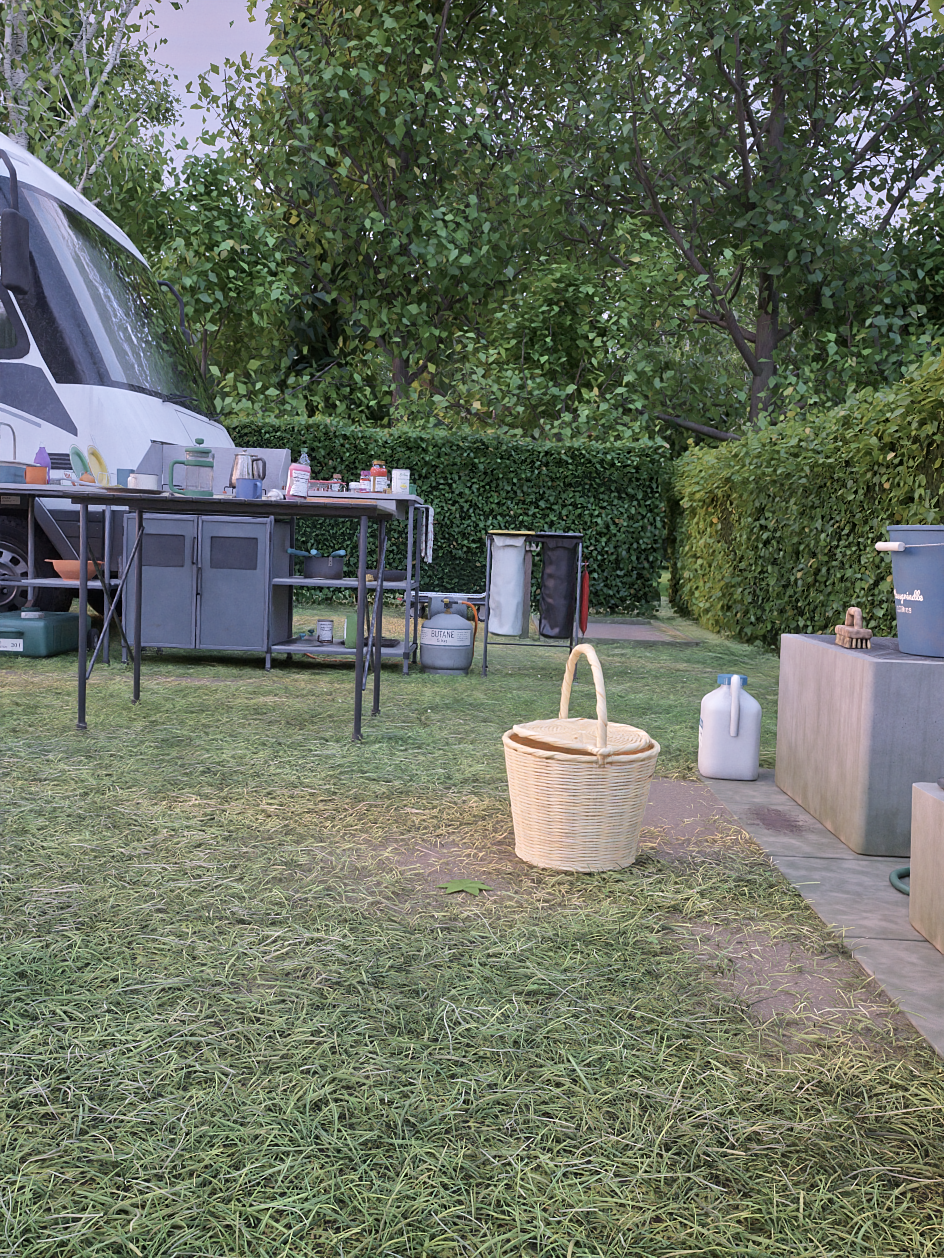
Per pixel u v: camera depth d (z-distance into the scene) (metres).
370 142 13.777
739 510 6.859
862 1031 1.436
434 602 5.193
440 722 3.713
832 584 5.179
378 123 14.792
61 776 2.737
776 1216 1.018
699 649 6.841
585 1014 1.451
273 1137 1.127
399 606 9.793
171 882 1.883
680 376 39.927
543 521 9.400
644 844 2.290
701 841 2.339
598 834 2.059
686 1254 0.939
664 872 2.109
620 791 2.050
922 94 13.456
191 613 4.928
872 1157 1.120
